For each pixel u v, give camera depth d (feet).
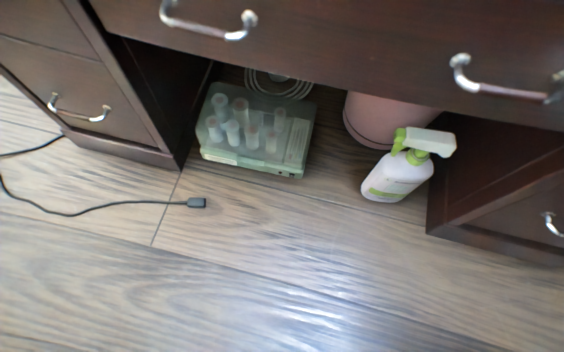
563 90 0.946
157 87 1.777
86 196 2.308
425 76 1.077
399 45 0.993
